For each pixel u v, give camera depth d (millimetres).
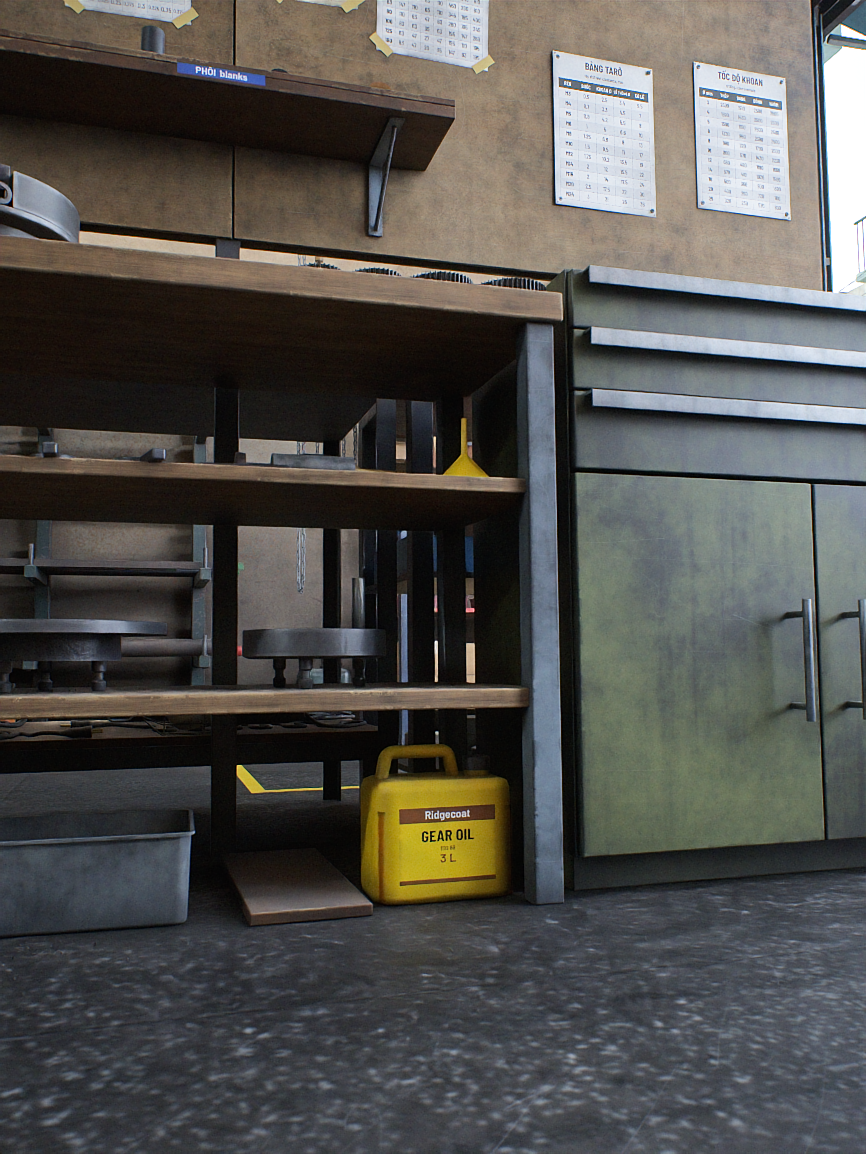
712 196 1921
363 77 1739
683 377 1381
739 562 1381
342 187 1712
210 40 1666
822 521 1425
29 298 1211
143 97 1517
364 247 1715
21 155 1565
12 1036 828
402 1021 855
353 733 1702
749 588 1382
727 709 1357
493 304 1284
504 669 1564
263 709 1180
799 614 1369
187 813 1348
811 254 1979
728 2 1970
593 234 1843
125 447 3811
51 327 1317
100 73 1454
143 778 2640
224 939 1111
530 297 1300
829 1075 737
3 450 3686
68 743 1572
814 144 2002
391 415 1756
